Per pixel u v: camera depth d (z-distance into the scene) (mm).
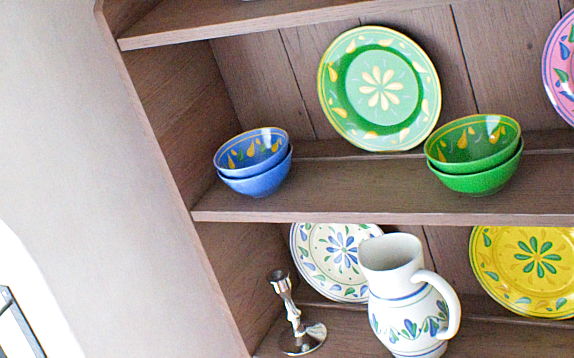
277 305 1676
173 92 1457
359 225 1559
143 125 1420
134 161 1668
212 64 1541
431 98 1325
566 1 1176
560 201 1138
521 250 1409
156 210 1712
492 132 1239
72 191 1543
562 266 1380
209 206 1470
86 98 1575
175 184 1457
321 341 1565
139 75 1394
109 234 1611
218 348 1852
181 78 1474
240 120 1593
